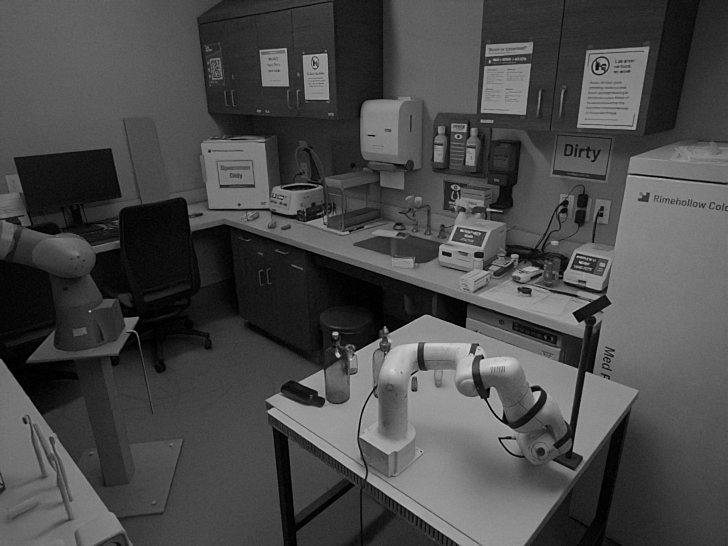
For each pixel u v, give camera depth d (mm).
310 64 2934
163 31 3482
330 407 1596
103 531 950
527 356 1871
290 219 3414
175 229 3114
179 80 3641
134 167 3515
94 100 3276
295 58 3011
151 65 3478
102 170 3207
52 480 1183
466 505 1220
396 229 3143
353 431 1485
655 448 1766
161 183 3665
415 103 2882
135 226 2920
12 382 1579
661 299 1621
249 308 3624
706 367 1582
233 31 3361
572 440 1325
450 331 2067
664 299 1614
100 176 3204
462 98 2753
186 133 3774
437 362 1359
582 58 1907
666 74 1854
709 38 1943
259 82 3313
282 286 3244
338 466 1389
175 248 3151
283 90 3166
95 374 2099
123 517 2144
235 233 3478
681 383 1647
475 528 1157
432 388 1686
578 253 2234
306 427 1506
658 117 1909
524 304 2063
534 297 2124
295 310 3213
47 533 1043
